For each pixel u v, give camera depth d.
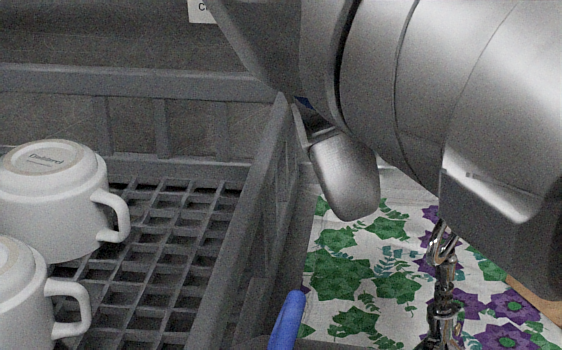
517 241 0.145
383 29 0.161
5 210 0.614
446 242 0.438
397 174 0.727
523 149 0.139
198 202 0.710
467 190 0.148
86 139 0.774
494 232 0.148
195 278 0.631
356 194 0.345
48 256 0.625
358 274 0.630
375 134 0.173
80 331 0.546
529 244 0.145
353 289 0.615
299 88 0.210
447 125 0.155
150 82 0.696
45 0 0.858
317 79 0.177
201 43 0.856
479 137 0.145
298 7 0.184
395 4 0.160
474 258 0.645
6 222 0.619
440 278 0.445
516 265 0.149
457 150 0.149
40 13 0.865
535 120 0.136
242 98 0.692
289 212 0.679
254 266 0.582
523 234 0.144
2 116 0.816
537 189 0.139
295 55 0.198
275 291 0.616
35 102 0.841
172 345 0.569
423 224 0.685
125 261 0.631
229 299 0.461
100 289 0.612
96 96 0.710
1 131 0.790
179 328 0.583
